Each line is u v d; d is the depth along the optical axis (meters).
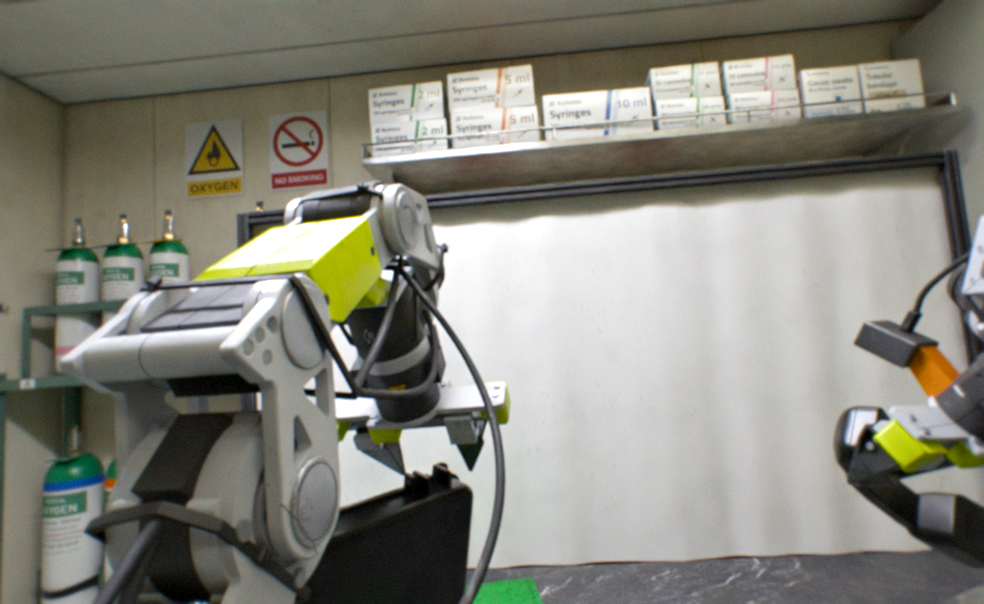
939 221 0.869
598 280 0.900
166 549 0.194
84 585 1.477
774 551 0.838
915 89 1.371
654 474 0.861
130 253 1.558
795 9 1.533
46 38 1.429
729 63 1.383
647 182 0.883
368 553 0.391
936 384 0.407
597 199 0.911
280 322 0.212
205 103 1.748
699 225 0.895
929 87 1.478
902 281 0.861
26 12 1.323
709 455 0.861
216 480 0.197
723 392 0.871
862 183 0.878
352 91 1.719
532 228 0.912
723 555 0.848
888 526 0.831
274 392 0.206
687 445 0.861
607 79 1.669
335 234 0.289
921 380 0.415
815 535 0.836
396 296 0.347
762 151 1.502
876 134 1.427
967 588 0.701
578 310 0.898
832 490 0.838
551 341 0.892
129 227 1.602
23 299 1.588
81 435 1.558
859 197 0.876
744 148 1.468
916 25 1.509
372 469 0.898
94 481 1.525
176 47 1.507
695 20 1.553
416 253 0.375
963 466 0.375
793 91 1.366
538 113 1.674
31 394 1.592
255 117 1.733
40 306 1.510
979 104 1.325
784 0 1.488
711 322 0.881
